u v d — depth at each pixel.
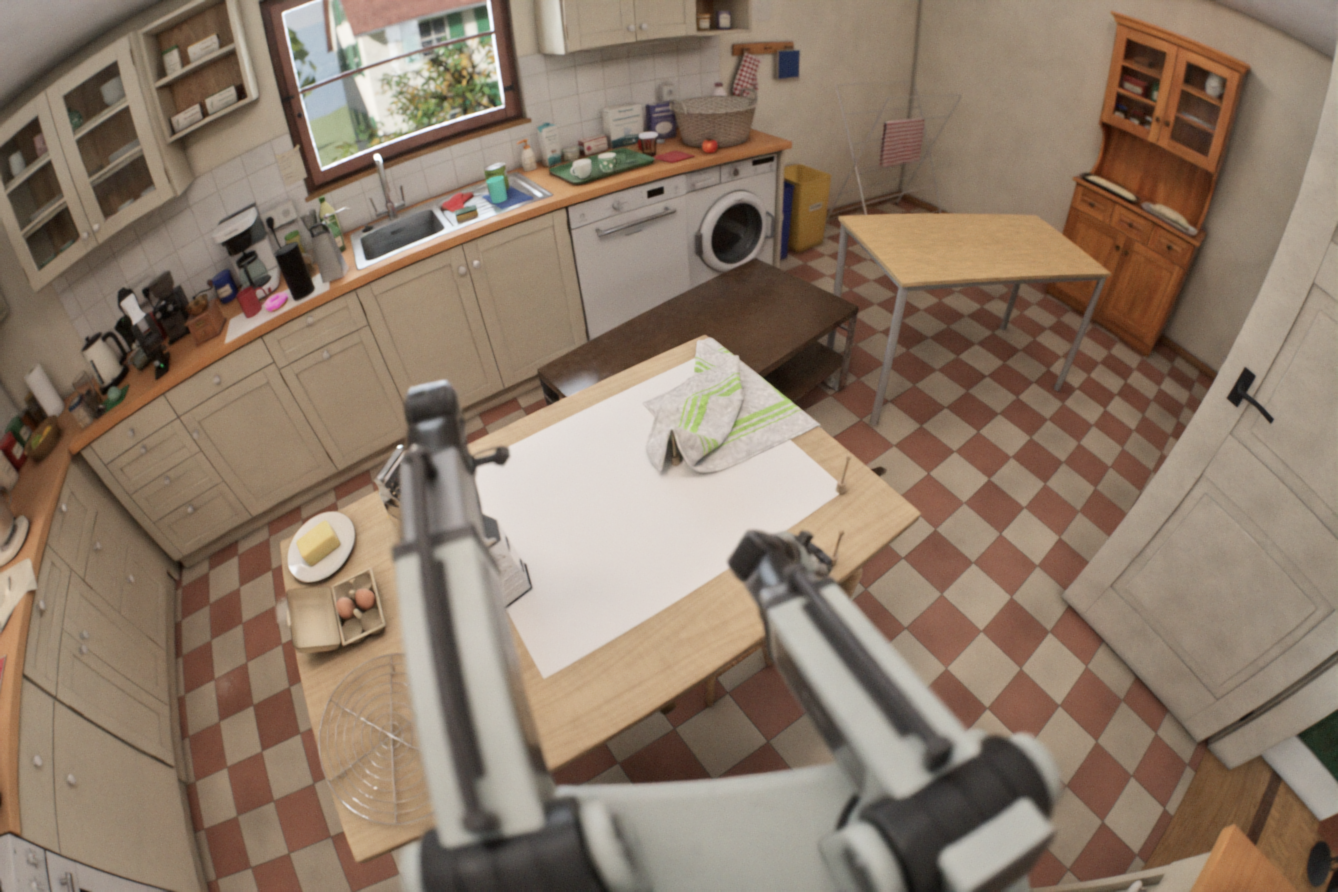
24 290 1.052
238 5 1.185
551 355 2.537
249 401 1.704
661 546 1.091
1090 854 1.036
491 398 2.518
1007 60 2.885
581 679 0.892
